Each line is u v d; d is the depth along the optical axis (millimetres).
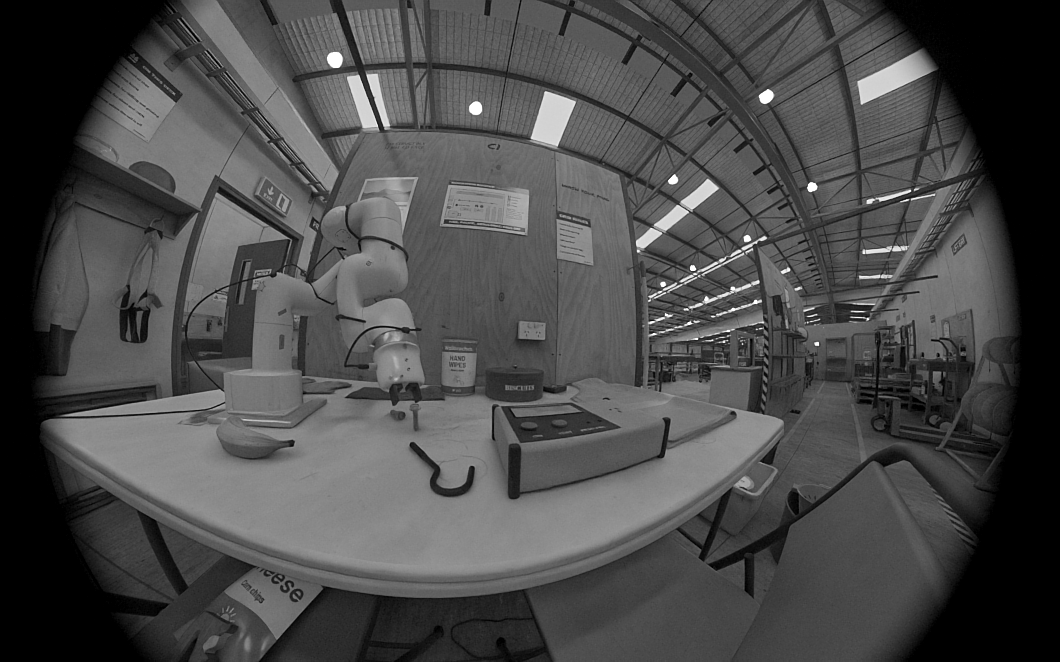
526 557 103
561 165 946
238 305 1054
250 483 84
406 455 228
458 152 801
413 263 756
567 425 232
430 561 90
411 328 290
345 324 235
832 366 3019
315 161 1152
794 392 1795
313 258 627
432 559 92
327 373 650
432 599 362
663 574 209
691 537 388
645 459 223
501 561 98
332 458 176
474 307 819
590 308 951
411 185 742
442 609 335
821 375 3382
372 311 260
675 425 321
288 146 711
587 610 172
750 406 1505
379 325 258
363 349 261
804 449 819
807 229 832
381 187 704
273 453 138
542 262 896
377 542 93
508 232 856
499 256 848
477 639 259
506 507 158
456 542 111
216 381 519
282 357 242
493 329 836
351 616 109
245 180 561
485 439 312
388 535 102
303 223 1306
